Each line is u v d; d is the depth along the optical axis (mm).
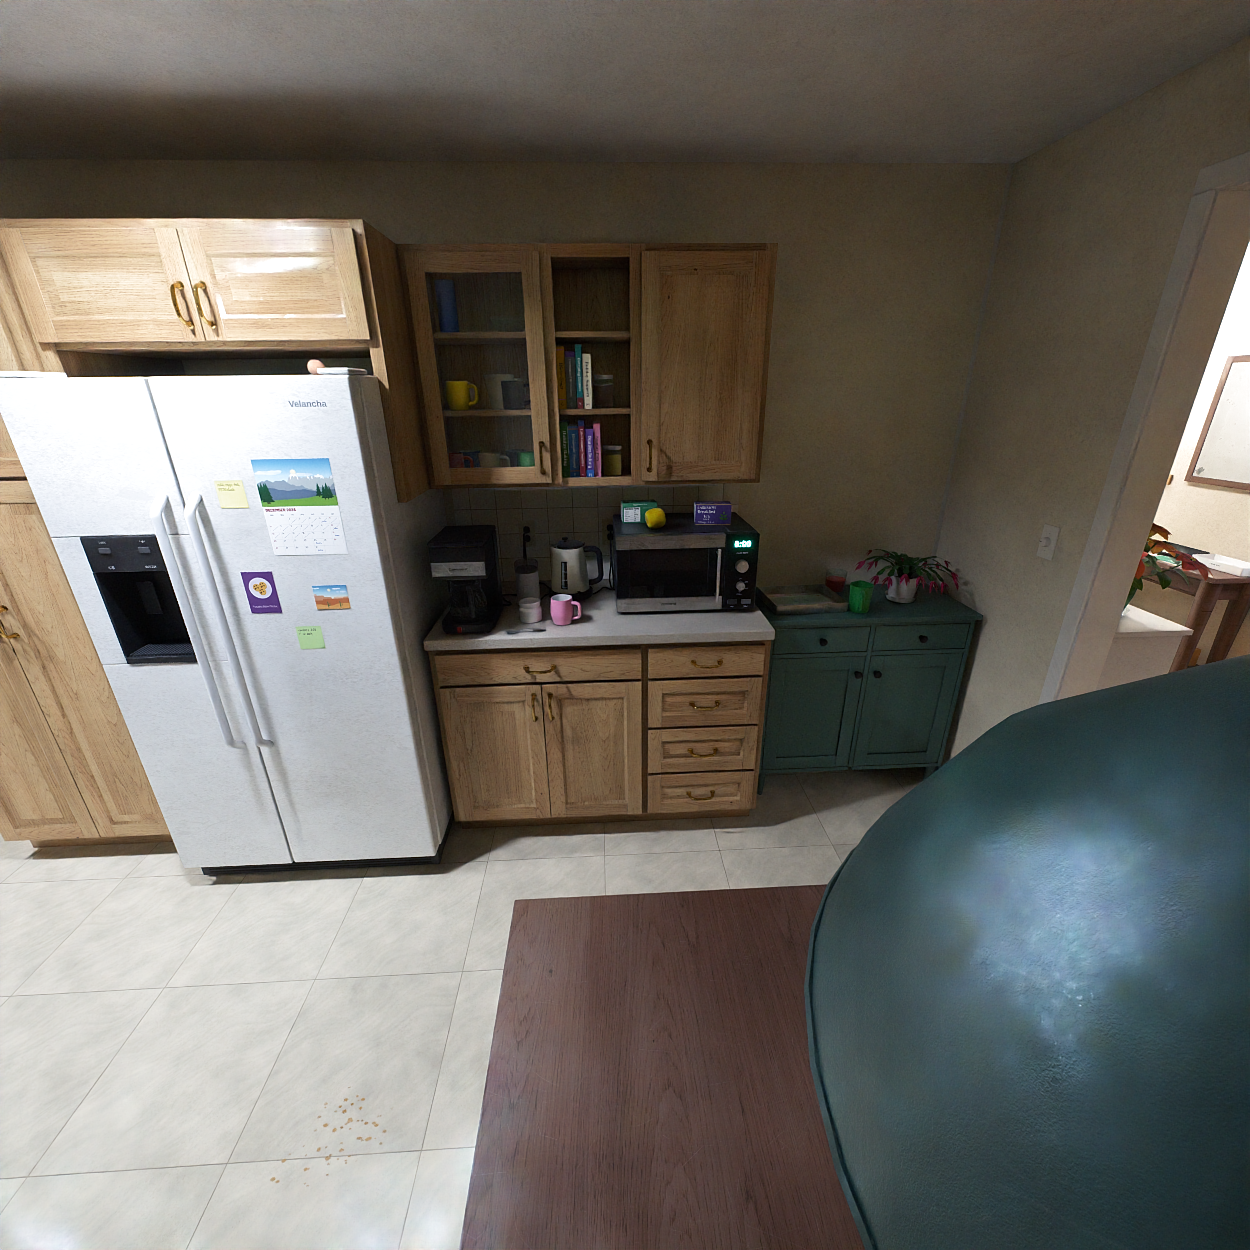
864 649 2283
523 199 2008
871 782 2627
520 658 1989
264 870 2153
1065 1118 140
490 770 2161
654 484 2103
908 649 2294
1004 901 175
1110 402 1689
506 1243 676
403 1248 1210
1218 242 1423
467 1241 678
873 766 2505
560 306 2131
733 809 2409
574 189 2005
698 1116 792
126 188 1941
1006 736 240
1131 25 1268
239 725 1852
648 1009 930
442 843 2258
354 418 1520
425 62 1376
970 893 187
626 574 2061
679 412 1994
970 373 2302
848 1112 196
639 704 2083
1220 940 136
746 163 2001
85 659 1910
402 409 1798
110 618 1691
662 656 2013
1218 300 1473
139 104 1555
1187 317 1485
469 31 1260
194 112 1602
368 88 1489
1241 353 3004
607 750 2153
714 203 2041
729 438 2036
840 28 1266
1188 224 1443
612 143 1835
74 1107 1458
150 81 1443
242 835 2019
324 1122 1422
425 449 2017
